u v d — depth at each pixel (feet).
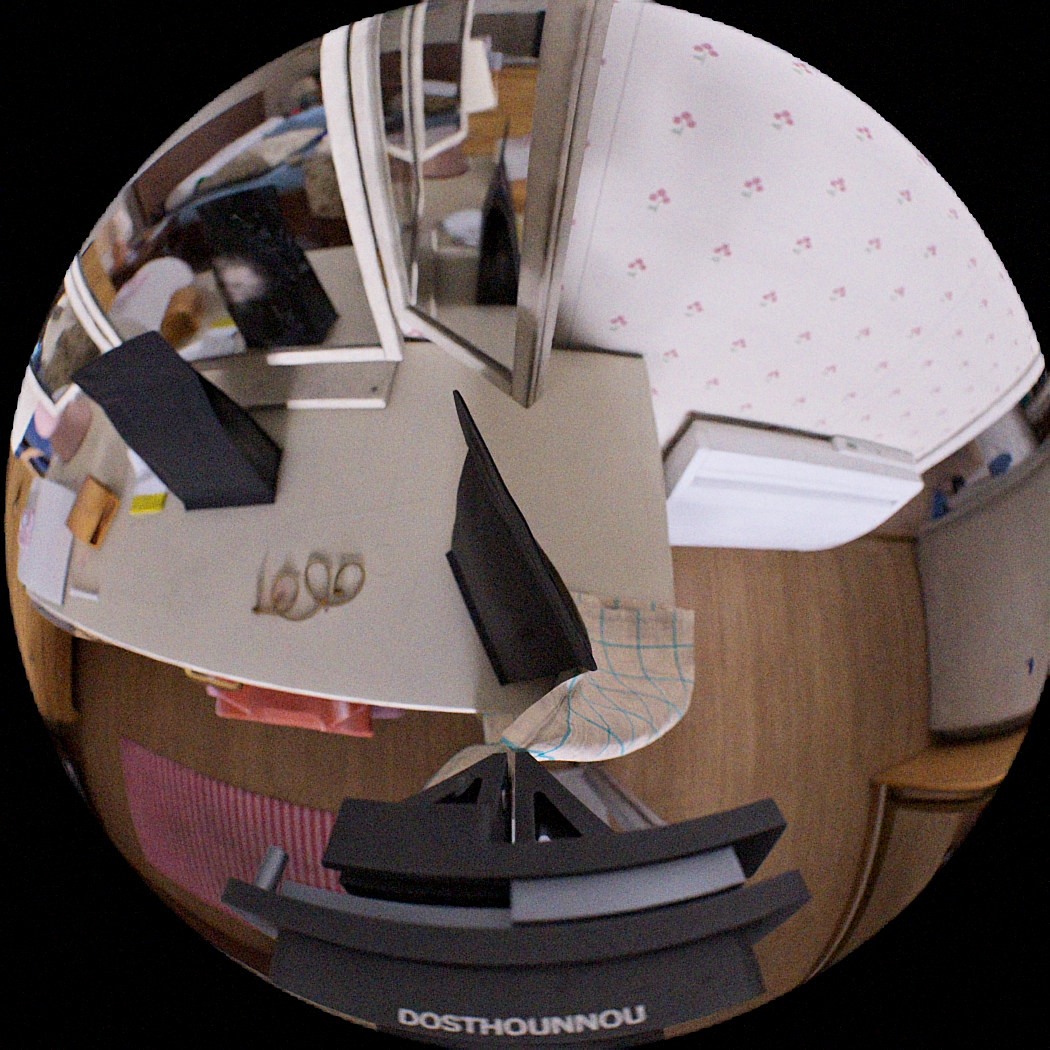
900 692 3.615
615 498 1.418
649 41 0.476
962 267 0.779
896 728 3.442
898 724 3.461
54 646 2.199
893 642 3.850
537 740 0.402
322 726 1.862
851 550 4.245
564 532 1.356
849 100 0.378
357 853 0.175
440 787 0.280
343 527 1.290
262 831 2.603
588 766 2.835
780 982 1.933
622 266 1.277
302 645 1.139
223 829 2.512
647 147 0.835
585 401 1.558
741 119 0.672
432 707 1.122
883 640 3.851
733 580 3.963
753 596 3.919
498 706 1.141
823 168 0.734
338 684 1.111
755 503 2.382
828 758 3.314
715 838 0.176
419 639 1.189
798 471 2.084
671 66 0.553
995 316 0.872
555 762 3.212
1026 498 2.270
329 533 1.278
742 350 1.617
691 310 1.441
